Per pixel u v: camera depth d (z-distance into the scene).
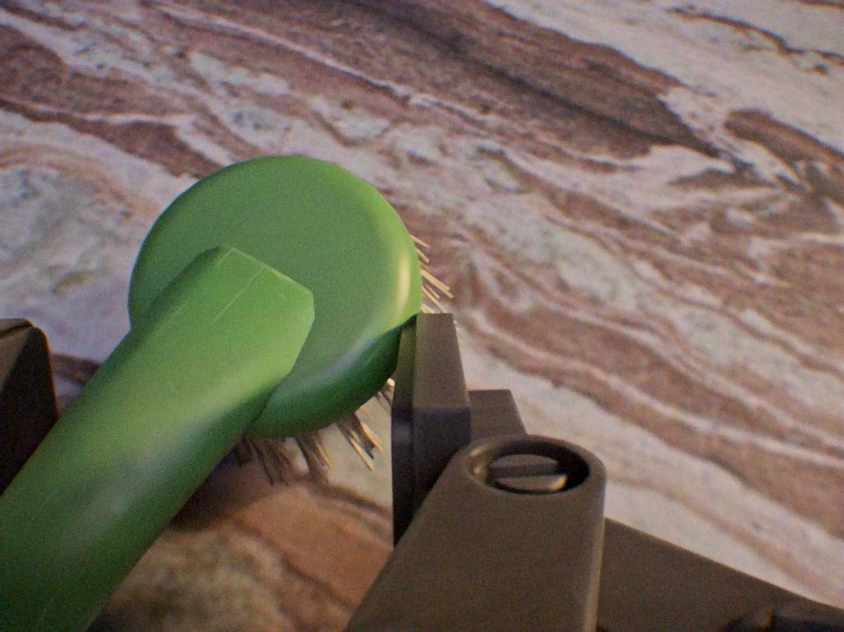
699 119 0.144
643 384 0.118
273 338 0.085
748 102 0.145
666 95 0.147
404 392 0.064
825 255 0.129
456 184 0.138
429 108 0.147
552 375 0.120
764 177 0.137
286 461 0.114
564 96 0.148
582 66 0.151
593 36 0.155
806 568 0.105
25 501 0.074
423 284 0.110
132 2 0.165
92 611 0.074
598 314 0.125
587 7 0.160
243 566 0.107
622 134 0.143
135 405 0.078
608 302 0.126
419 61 0.154
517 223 0.134
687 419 0.115
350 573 0.106
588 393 0.118
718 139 0.141
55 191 0.141
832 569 0.104
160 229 0.093
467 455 0.053
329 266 0.090
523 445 0.056
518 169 0.140
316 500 0.111
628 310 0.125
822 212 0.133
